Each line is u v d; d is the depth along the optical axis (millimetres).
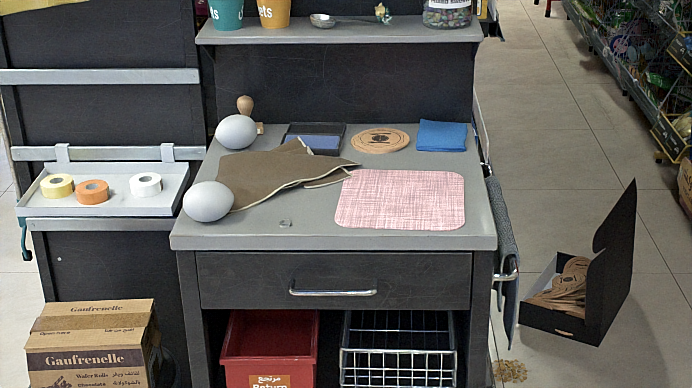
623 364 2389
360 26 1544
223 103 1696
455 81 1658
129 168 1745
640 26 4339
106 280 1897
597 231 2294
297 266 1337
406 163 1535
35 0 1518
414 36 1490
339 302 1364
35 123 1737
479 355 1413
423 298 1354
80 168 1749
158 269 1879
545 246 2965
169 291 1903
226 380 1495
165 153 1726
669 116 3550
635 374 2350
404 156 1562
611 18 4433
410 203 1392
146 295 1910
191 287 1376
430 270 1331
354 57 1644
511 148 3705
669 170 3478
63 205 1644
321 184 1460
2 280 2846
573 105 4138
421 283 1342
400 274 1337
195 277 1367
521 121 3974
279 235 1316
